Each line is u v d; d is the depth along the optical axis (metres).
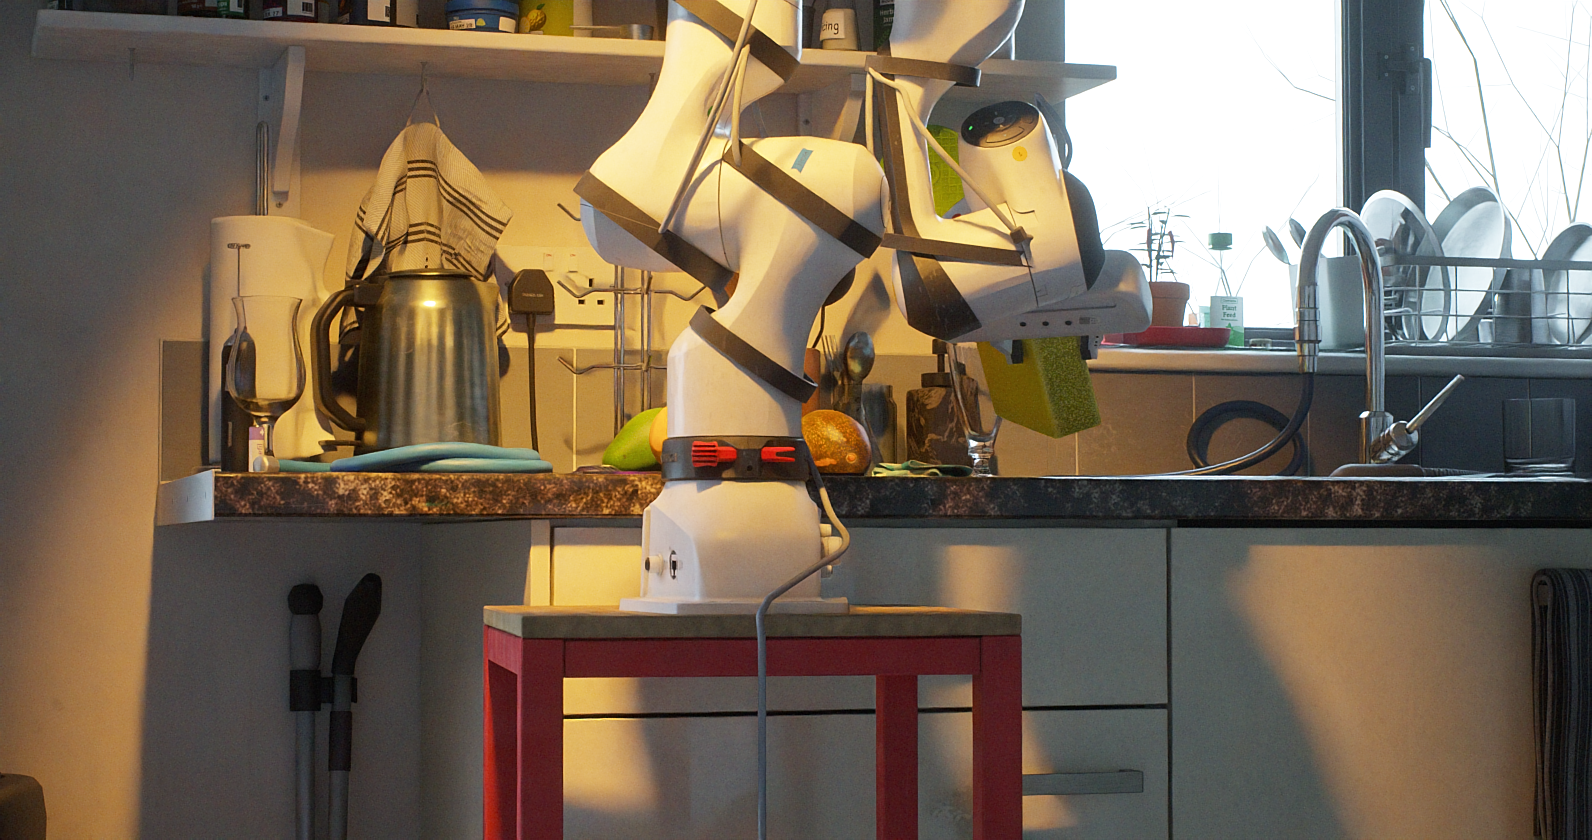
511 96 3.189
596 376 3.195
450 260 3.103
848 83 3.145
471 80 3.176
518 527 2.619
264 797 3.078
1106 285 2.559
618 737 2.580
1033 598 2.701
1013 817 2.141
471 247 3.084
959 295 2.393
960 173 2.374
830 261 2.271
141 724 3.044
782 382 2.267
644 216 2.277
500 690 2.432
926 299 2.393
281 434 2.962
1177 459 3.396
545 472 2.637
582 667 2.091
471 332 2.994
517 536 2.623
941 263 2.393
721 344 2.259
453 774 2.928
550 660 2.086
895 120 2.398
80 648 3.029
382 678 3.120
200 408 3.068
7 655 3.007
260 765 3.078
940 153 2.374
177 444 3.059
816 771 2.632
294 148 3.104
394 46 2.968
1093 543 2.721
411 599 3.133
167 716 3.052
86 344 3.044
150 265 3.067
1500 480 2.833
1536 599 2.840
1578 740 2.802
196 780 3.058
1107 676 2.720
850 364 3.181
